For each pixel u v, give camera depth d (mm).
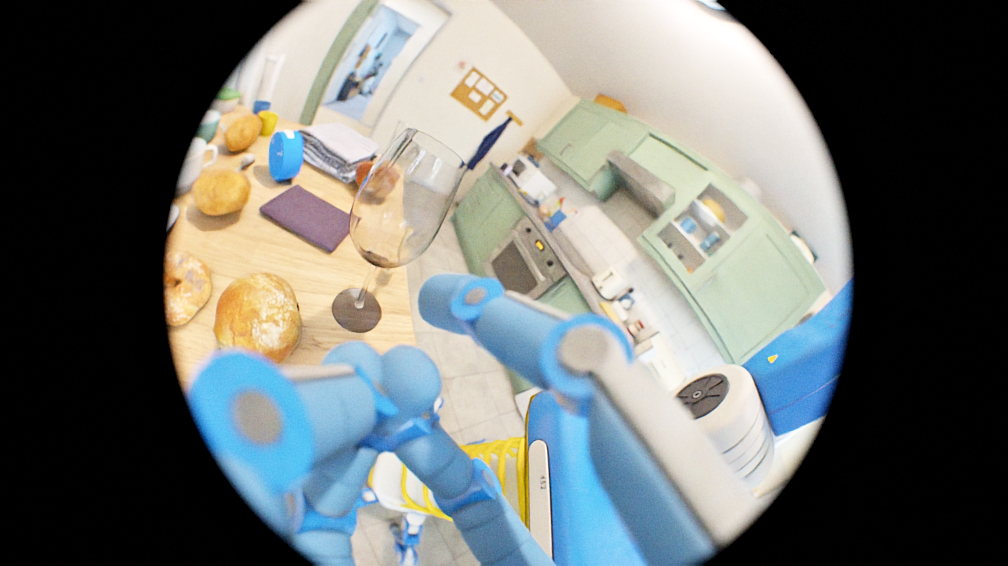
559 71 1833
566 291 1301
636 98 1291
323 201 264
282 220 191
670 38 483
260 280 112
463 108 2027
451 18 1088
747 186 746
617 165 1272
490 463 455
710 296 894
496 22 1246
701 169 991
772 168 540
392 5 1182
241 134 131
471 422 1087
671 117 1124
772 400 76
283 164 191
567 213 2041
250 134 150
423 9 1427
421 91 1677
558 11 814
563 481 126
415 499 446
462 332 62
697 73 560
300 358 146
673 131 1254
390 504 384
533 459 159
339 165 310
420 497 461
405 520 385
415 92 1659
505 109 2206
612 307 1363
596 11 629
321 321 188
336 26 298
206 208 82
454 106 1968
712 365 976
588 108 1665
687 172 1065
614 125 1464
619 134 1426
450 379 1206
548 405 197
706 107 722
